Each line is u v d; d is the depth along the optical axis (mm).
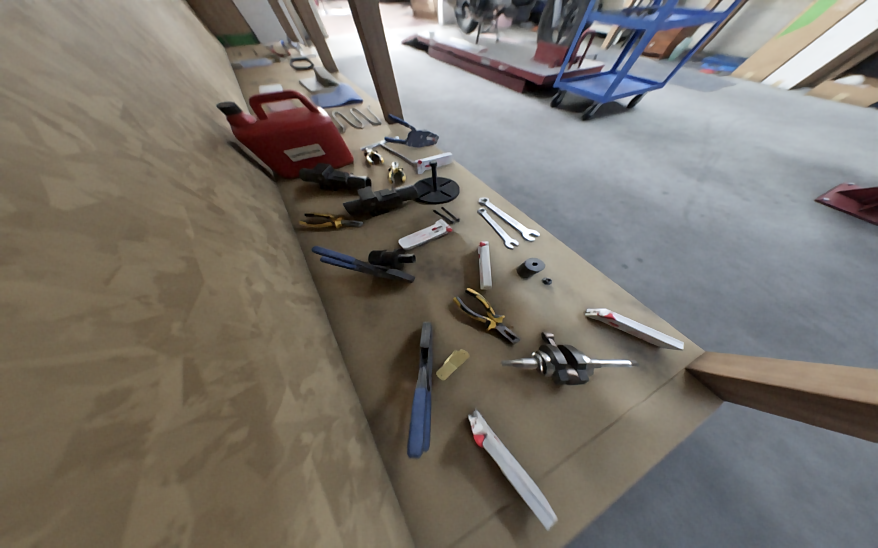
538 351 330
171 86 429
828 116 1316
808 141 1144
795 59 1491
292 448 191
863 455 430
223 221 306
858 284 651
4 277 114
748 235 767
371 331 385
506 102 1476
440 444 295
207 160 373
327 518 181
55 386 107
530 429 304
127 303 153
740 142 1143
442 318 398
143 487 111
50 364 110
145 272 175
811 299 624
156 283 178
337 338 378
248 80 1182
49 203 149
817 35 1404
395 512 250
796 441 443
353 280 446
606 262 704
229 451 151
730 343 555
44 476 91
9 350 102
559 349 344
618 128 1244
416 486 272
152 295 170
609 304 411
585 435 299
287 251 425
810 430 453
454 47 1809
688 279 665
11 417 93
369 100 1005
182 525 114
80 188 172
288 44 1668
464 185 628
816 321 586
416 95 1561
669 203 868
